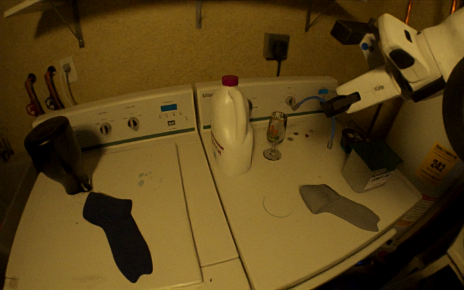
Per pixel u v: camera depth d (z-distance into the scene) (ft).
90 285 0.936
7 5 1.053
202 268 1.227
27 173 1.972
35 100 1.900
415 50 0.496
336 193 1.700
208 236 1.430
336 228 1.474
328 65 3.399
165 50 2.432
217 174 1.949
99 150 2.148
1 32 1.206
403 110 2.141
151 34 2.231
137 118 2.166
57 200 1.434
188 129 2.430
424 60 0.489
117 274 1.048
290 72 3.267
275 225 1.521
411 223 2.266
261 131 2.554
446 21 0.376
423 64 0.487
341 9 2.709
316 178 1.932
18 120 2.031
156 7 2.031
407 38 0.504
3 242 1.156
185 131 2.428
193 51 2.572
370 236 1.382
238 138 1.635
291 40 2.887
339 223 1.511
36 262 0.923
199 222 1.524
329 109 1.148
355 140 2.146
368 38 0.742
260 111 2.639
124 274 1.045
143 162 1.936
